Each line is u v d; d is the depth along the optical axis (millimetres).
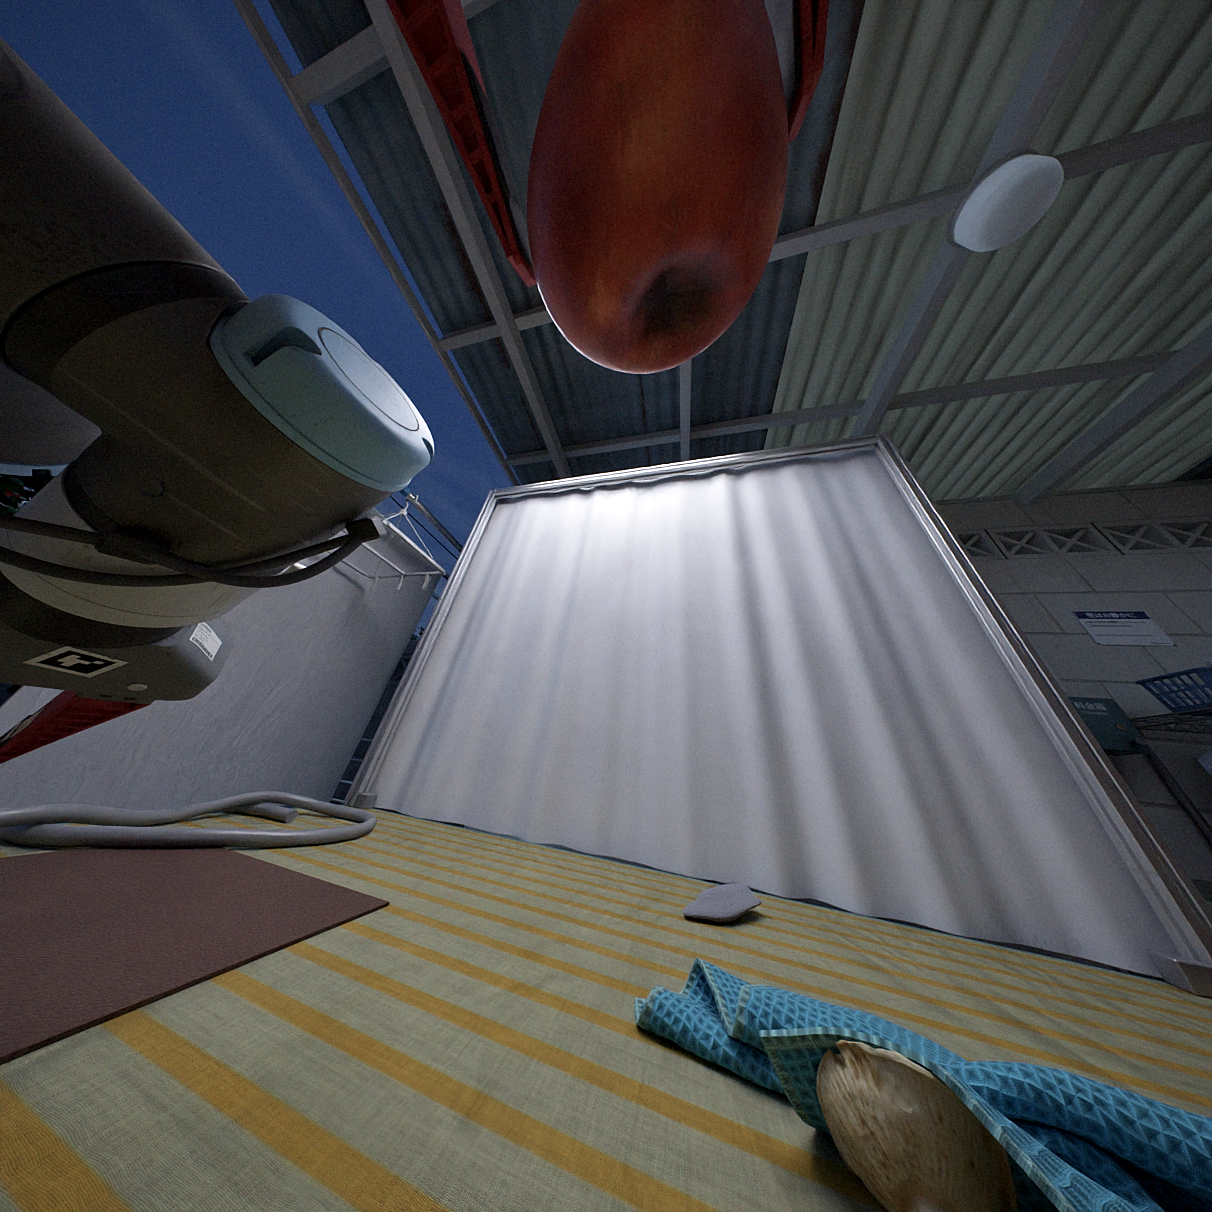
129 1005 153
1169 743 1005
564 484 1115
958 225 821
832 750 537
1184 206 875
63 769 612
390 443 107
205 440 91
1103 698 1029
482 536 1139
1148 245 940
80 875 260
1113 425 1236
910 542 710
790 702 606
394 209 1073
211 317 87
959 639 583
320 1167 108
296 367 87
